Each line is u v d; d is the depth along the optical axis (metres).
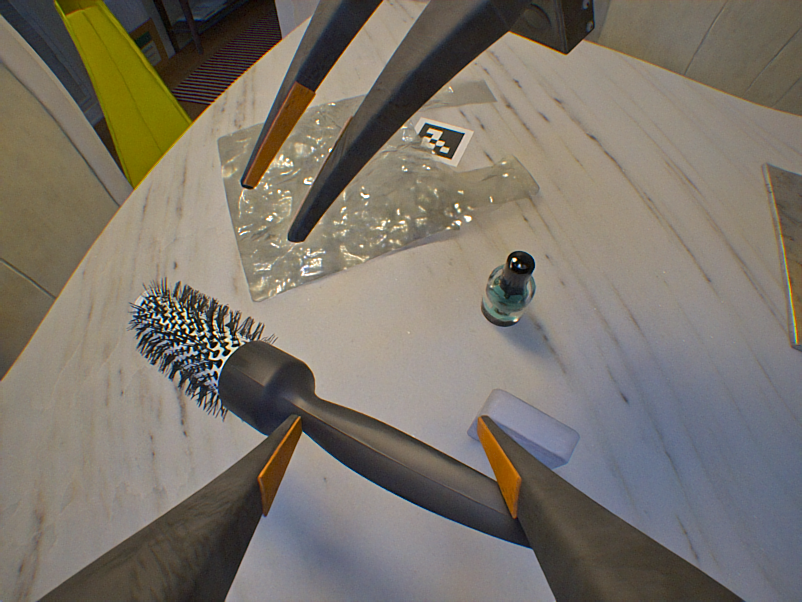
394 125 0.156
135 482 0.314
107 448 0.326
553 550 0.080
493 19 0.129
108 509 0.300
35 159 0.653
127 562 0.060
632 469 0.320
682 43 0.972
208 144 0.511
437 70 0.141
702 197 0.469
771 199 0.466
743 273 0.414
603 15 1.018
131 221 0.452
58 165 0.706
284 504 0.313
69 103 0.672
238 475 0.105
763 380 0.351
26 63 0.581
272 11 2.393
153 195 0.471
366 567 0.290
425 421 0.346
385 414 0.349
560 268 0.415
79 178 0.771
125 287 0.408
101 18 0.923
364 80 0.567
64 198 0.750
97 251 0.433
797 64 0.892
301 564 0.290
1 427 0.330
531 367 0.367
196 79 2.006
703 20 0.899
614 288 0.404
